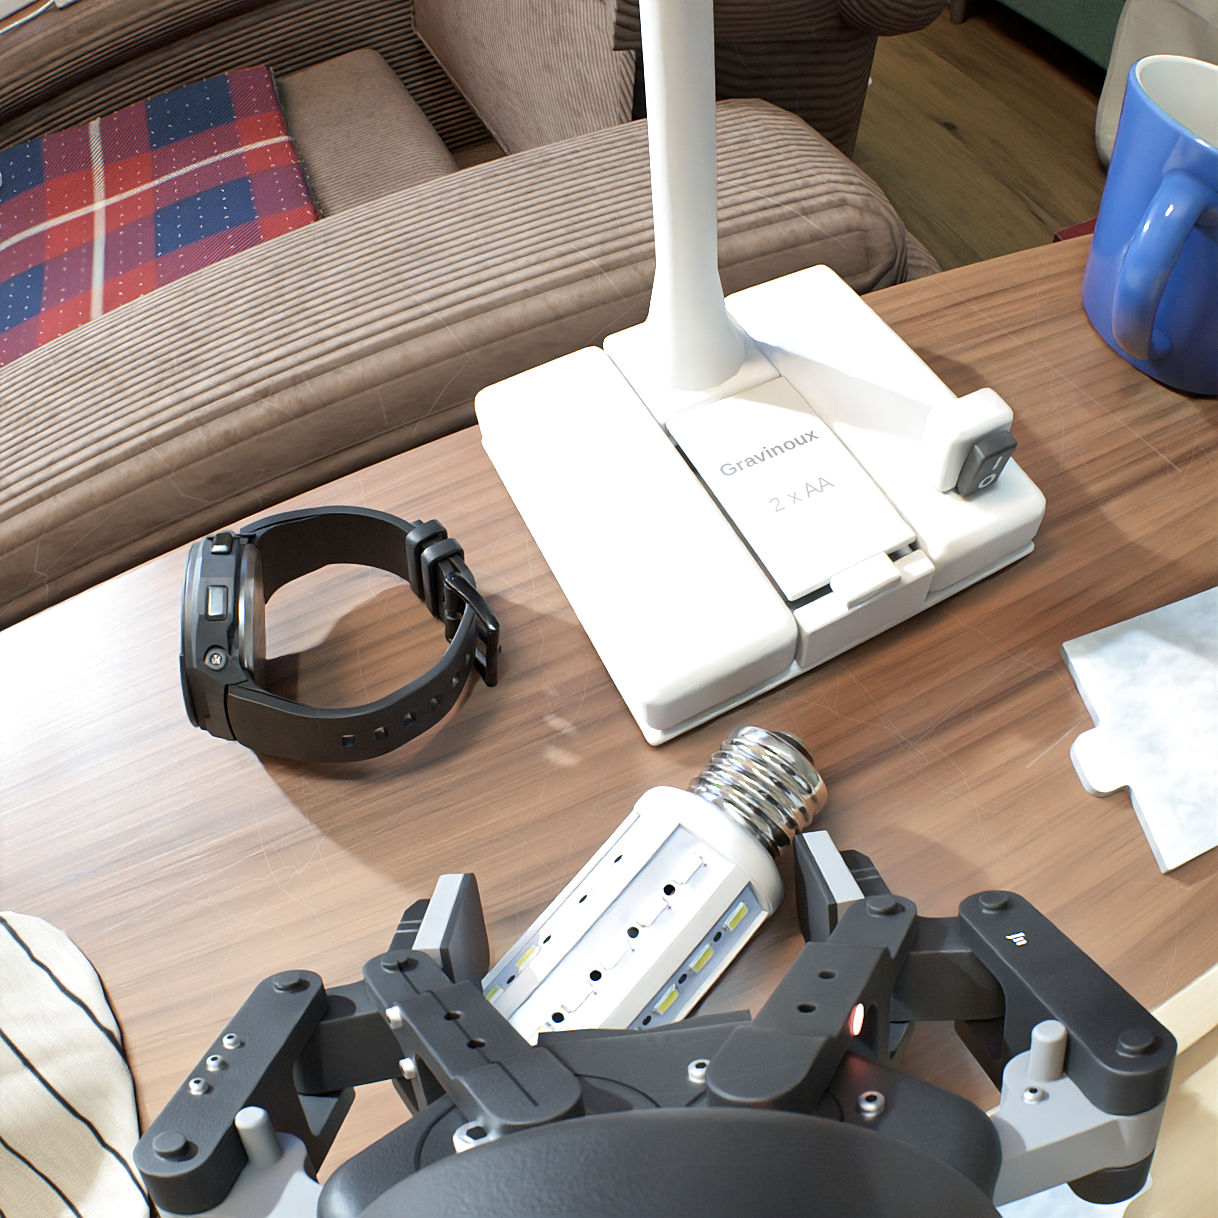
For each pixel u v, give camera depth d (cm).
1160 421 28.3
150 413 32.5
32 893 22.5
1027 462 27.7
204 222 61.1
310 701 25.1
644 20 18.3
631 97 43.4
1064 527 26.4
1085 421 28.4
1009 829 21.9
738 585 23.0
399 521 25.0
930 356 30.2
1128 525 26.2
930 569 23.2
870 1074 11.3
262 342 33.8
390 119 69.0
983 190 135.3
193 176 65.2
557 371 27.1
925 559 23.4
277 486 33.6
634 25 38.3
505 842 22.8
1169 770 21.8
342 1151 18.9
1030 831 21.8
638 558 23.6
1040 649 24.4
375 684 25.3
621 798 23.2
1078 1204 16.3
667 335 25.6
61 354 35.1
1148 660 23.5
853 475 24.5
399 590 26.8
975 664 24.3
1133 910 20.4
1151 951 19.8
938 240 128.5
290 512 24.6
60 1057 19.1
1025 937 13.7
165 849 23.1
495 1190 6.7
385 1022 15.1
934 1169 7.2
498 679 25.1
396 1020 13.3
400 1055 15.3
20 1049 18.8
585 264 34.8
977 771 22.8
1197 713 22.5
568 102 49.0
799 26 41.0
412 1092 14.9
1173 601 24.8
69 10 64.9
